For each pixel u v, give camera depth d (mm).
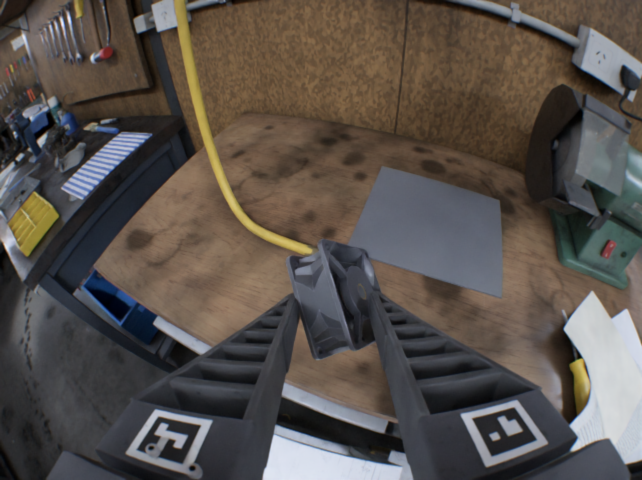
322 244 145
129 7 414
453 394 73
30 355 1046
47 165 688
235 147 534
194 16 451
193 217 416
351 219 399
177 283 343
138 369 1095
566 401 215
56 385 968
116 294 1119
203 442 52
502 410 54
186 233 396
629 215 223
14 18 354
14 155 620
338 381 267
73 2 376
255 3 405
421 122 501
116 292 1123
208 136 330
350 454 722
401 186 436
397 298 321
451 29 336
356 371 272
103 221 631
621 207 224
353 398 255
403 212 401
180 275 351
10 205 560
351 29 404
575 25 208
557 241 353
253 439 58
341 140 529
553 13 218
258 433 63
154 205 441
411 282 333
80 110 875
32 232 414
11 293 1327
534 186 317
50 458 681
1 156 559
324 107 560
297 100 568
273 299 327
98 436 850
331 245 153
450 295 319
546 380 238
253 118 611
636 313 258
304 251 347
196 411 77
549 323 281
